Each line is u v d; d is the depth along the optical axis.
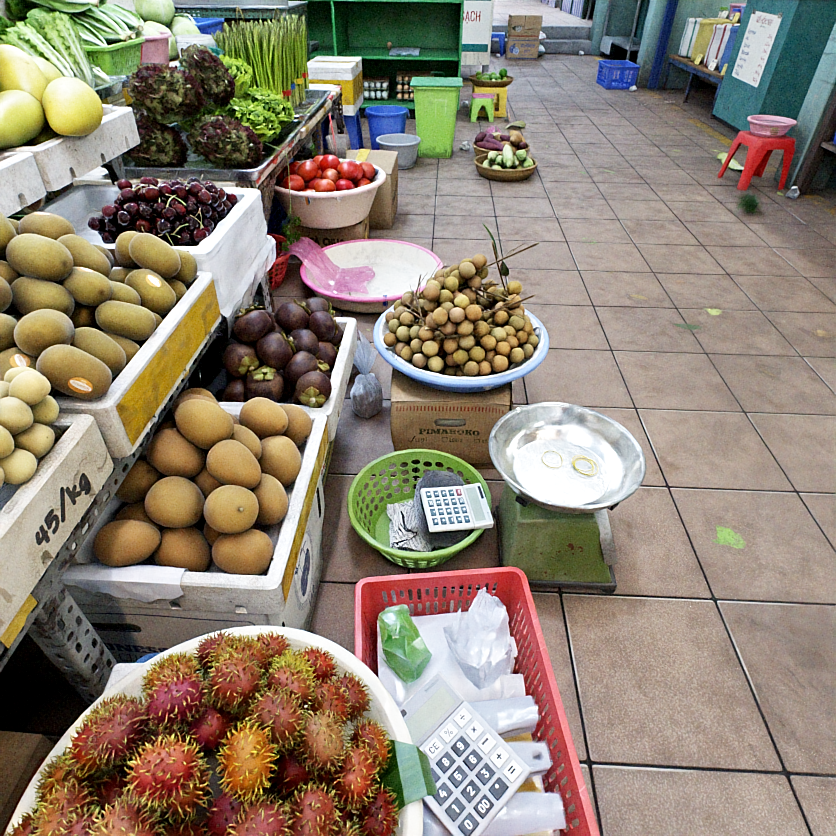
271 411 0.846
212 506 0.700
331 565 1.127
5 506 0.514
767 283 2.160
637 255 2.357
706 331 1.870
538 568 1.058
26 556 0.522
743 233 2.565
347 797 0.491
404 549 1.140
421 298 1.368
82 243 0.746
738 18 4.825
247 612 0.740
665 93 5.410
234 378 1.032
